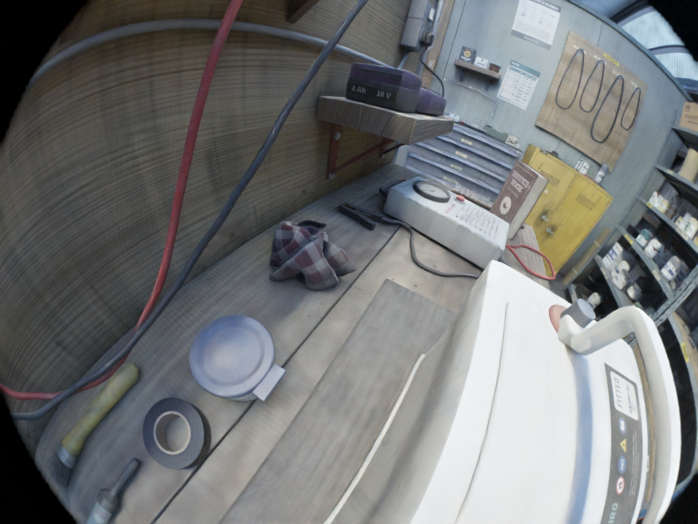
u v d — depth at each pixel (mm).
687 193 580
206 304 262
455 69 1499
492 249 397
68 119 57
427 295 359
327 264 290
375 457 153
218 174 254
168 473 115
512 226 545
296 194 434
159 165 174
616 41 554
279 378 176
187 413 153
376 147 414
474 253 424
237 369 172
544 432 68
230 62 175
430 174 1776
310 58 267
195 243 269
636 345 740
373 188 612
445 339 184
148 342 200
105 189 127
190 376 194
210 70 79
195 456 128
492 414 71
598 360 100
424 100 352
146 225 189
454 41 1339
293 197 431
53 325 92
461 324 143
